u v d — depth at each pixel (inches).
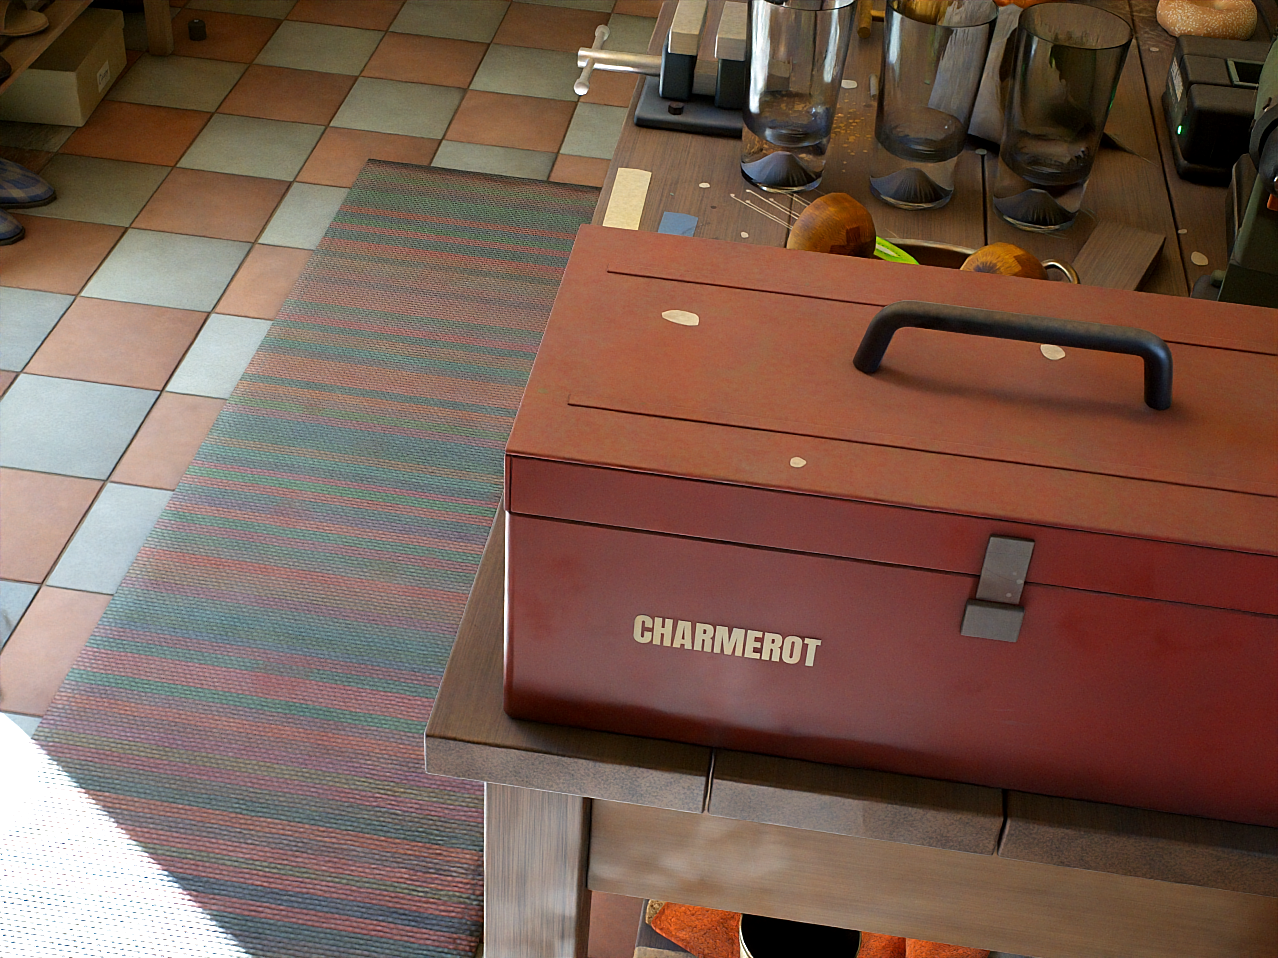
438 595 80.64
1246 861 30.63
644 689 31.00
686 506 28.30
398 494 86.28
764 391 29.80
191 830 69.01
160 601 79.24
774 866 34.81
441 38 128.73
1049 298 32.73
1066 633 28.82
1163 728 29.82
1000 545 27.78
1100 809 31.11
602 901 67.78
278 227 106.18
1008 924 34.89
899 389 30.09
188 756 72.05
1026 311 32.32
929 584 28.59
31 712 73.81
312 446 88.90
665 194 47.80
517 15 132.77
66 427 89.38
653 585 29.45
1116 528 27.42
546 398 29.27
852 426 29.15
